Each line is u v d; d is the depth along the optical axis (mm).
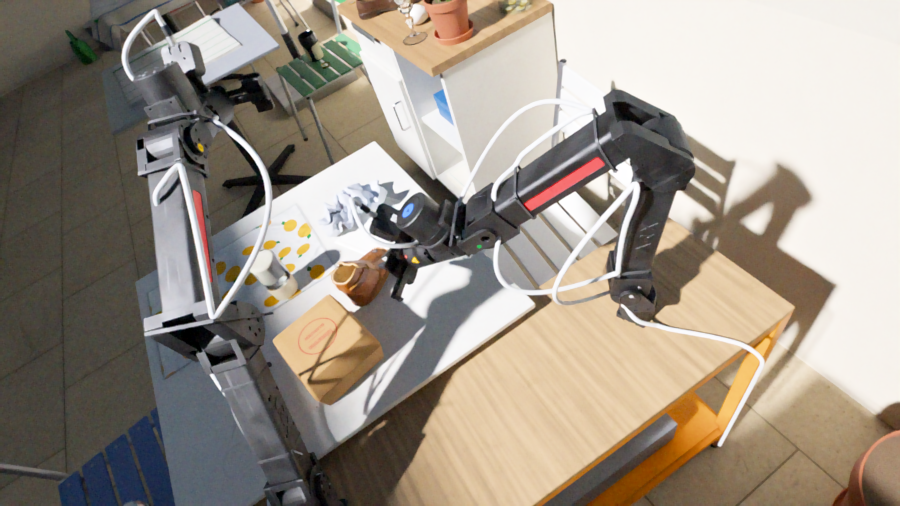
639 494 1194
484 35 1435
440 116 1875
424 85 1825
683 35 1148
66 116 3910
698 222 1484
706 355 799
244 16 2198
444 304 938
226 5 3244
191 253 577
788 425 1328
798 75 966
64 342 2224
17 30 4456
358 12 1695
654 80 1310
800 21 904
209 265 603
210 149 3003
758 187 1212
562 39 1547
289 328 870
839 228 1078
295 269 1091
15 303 2501
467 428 817
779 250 1267
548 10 1484
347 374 835
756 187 1217
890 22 828
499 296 920
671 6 1131
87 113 3839
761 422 1349
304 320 873
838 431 1289
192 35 2180
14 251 2820
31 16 4453
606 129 565
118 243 2612
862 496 945
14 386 2123
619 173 1203
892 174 914
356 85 3067
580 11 1403
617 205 602
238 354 614
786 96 1013
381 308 968
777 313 814
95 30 2844
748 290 852
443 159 2082
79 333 2238
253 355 645
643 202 634
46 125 3898
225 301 550
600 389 806
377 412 830
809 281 1237
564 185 621
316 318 869
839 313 1210
